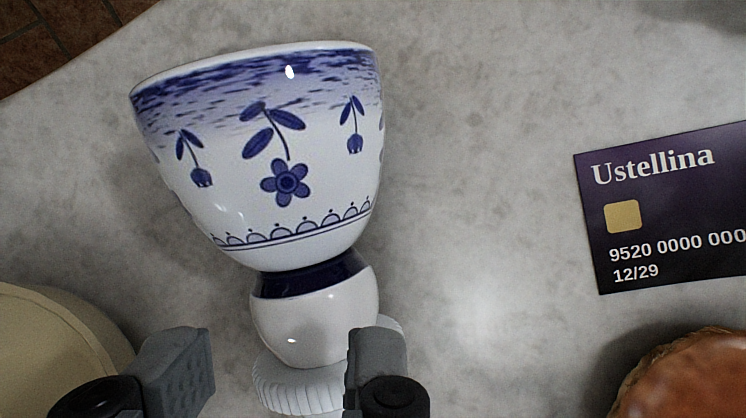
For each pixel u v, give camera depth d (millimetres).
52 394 190
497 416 178
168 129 112
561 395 175
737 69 163
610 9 166
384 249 179
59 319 183
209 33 182
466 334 177
